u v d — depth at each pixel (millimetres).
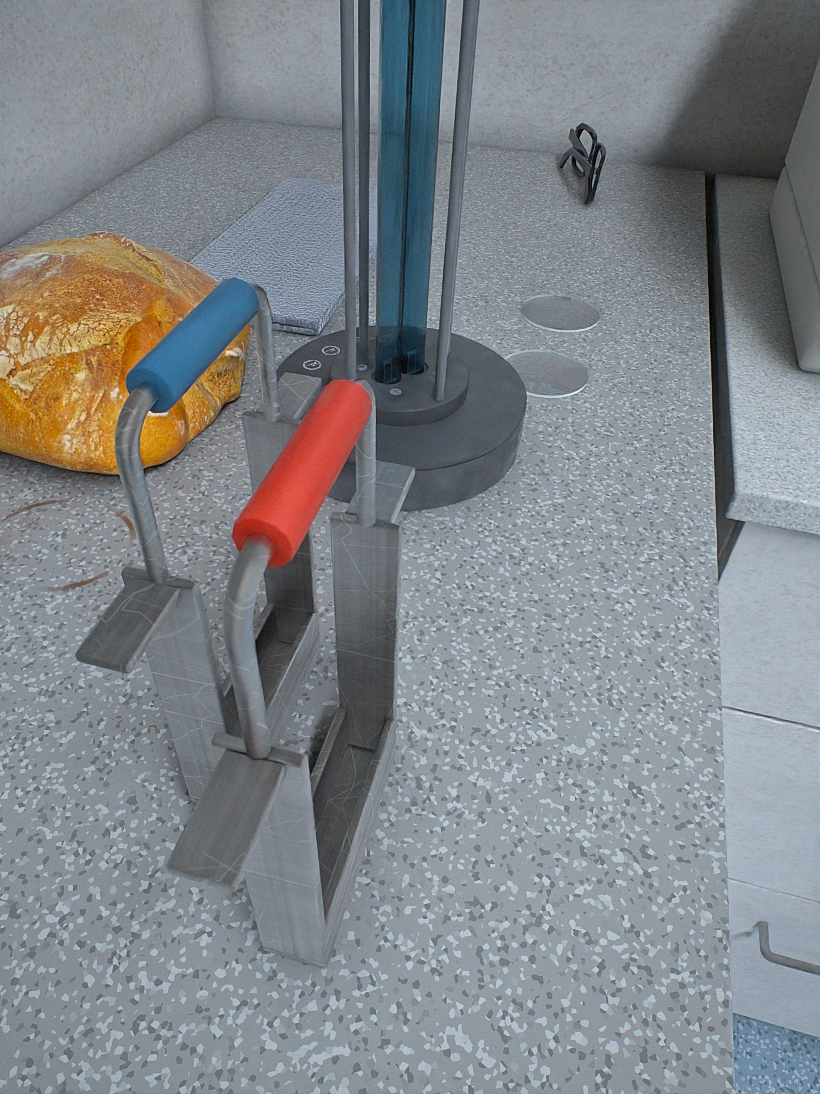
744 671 599
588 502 464
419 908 289
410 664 372
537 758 337
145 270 488
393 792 323
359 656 291
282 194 797
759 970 911
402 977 272
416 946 279
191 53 951
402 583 411
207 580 408
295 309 610
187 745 286
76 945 276
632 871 301
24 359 426
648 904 292
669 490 475
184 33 928
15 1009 261
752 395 558
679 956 279
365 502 238
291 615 359
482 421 463
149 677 362
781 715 620
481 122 958
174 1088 246
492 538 439
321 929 249
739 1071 1037
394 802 320
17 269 451
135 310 449
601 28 863
